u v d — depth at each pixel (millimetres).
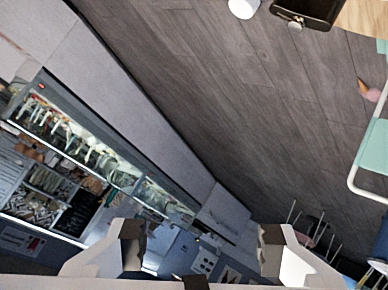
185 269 9219
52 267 6936
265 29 1919
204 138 4640
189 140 5201
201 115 3849
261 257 150
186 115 4154
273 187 4980
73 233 7601
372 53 1648
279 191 4998
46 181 6633
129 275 8547
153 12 2414
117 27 2967
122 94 3785
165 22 2448
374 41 1576
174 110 4239
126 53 3400
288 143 3206
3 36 2738
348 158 2802
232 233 7348
